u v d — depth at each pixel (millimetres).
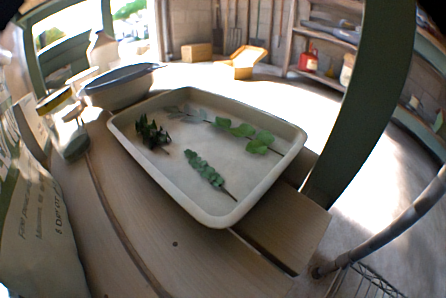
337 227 410
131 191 201
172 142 264
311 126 766
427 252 257
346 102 142
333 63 1204
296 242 160
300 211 185
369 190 496
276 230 171
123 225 169
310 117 832
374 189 499
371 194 483
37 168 127
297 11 1058
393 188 498
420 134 569
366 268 196
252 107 280
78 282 95
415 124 579
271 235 167
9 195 51
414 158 671
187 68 1491
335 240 384
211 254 154
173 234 167
